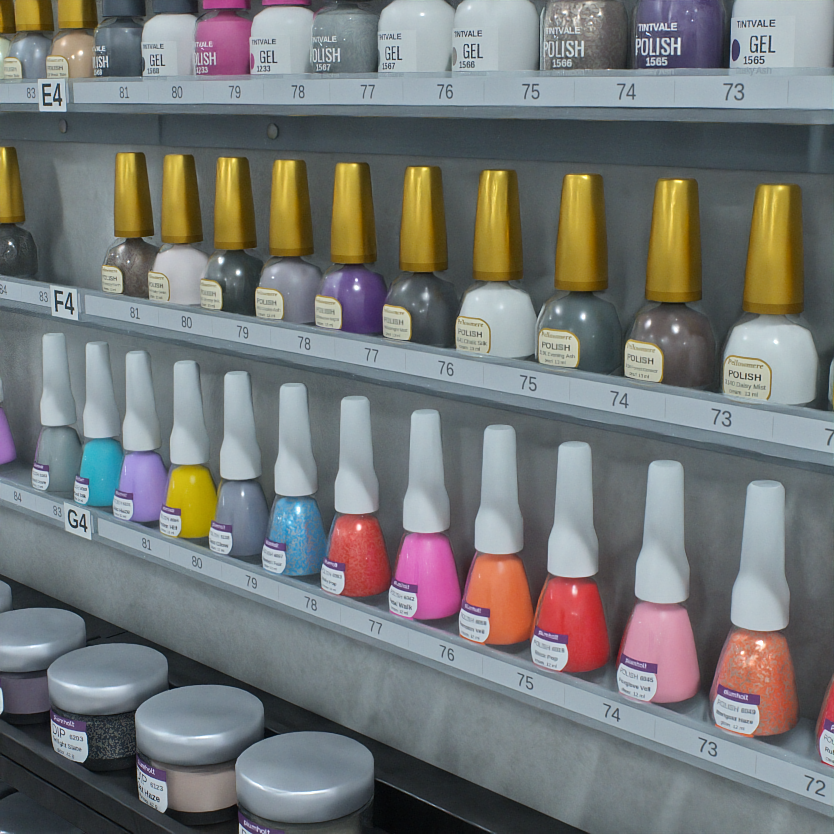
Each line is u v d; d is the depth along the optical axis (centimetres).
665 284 45.1
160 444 68.2
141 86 59.5
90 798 61.5
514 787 57.9
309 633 65.6
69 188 73.5
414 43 50.4
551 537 50.3
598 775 54.6
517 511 52.6
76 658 67.3
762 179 45.6
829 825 47.8
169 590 73.0
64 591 80.4
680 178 45.2
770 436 41.2
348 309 55.1
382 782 59.3
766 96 39.5
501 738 58.0
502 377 48.1
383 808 59.5
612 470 51.8
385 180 57.5
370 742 63.2
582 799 55.4
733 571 48.8
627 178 49.3
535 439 54.1
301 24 55.5
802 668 47.5
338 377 61.4
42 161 74.9
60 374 72.4
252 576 59.6
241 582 60.2
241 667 69.7
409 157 56.3
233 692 63.5
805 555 46.8
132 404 67.3
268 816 55.0
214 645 71.0
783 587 44.9
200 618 71.5
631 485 51.3
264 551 60.8
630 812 53.8
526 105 45.5
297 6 56.1
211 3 58.1
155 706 62.1
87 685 64.3
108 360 69.9
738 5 41.2
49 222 75.4
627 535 51.8
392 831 59.3
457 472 57.3
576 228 47.3
